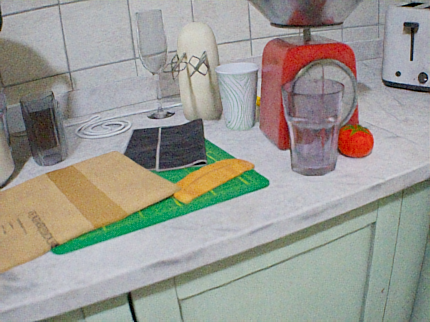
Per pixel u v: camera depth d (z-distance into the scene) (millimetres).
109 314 503
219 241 498
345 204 572
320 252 643
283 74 649
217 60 823
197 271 539
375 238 682
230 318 609
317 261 648
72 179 647
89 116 952
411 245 747
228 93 766
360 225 652
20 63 869
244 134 780
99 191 605
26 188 633
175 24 996
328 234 624
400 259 746
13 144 837
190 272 535
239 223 524
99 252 488
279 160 673
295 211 539
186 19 1003
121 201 573
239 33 1079
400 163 634
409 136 725
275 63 671
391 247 714
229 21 1054
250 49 1110
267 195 579
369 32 1265
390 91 968
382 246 700
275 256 591
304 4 578
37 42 870
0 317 406
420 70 928
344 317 742
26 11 834
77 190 611
